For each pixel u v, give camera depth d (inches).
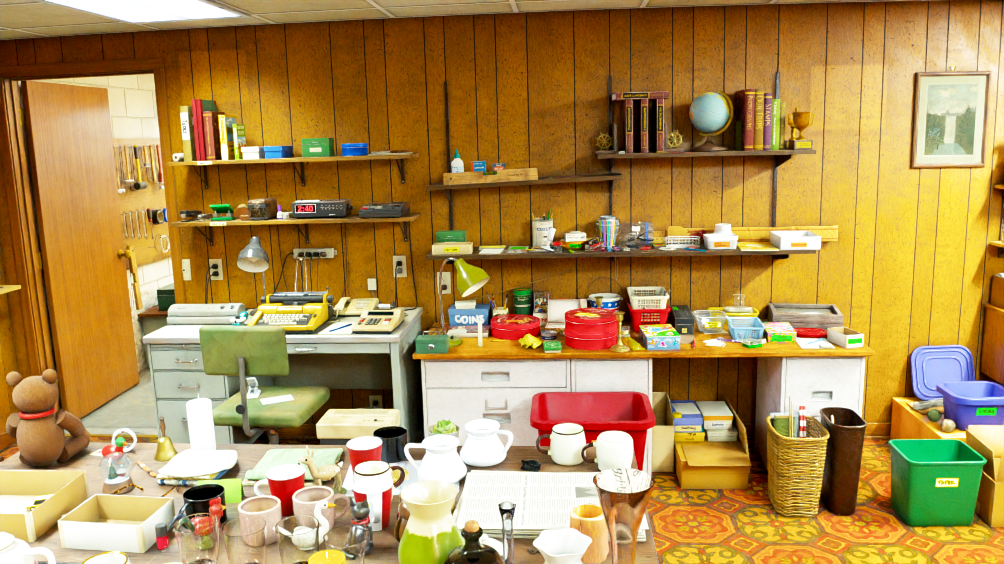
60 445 86.13
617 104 156.48
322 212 156.50
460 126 159.64
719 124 147.81
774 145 148.13
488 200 161.93
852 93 152.59
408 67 158.29
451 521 57.35
